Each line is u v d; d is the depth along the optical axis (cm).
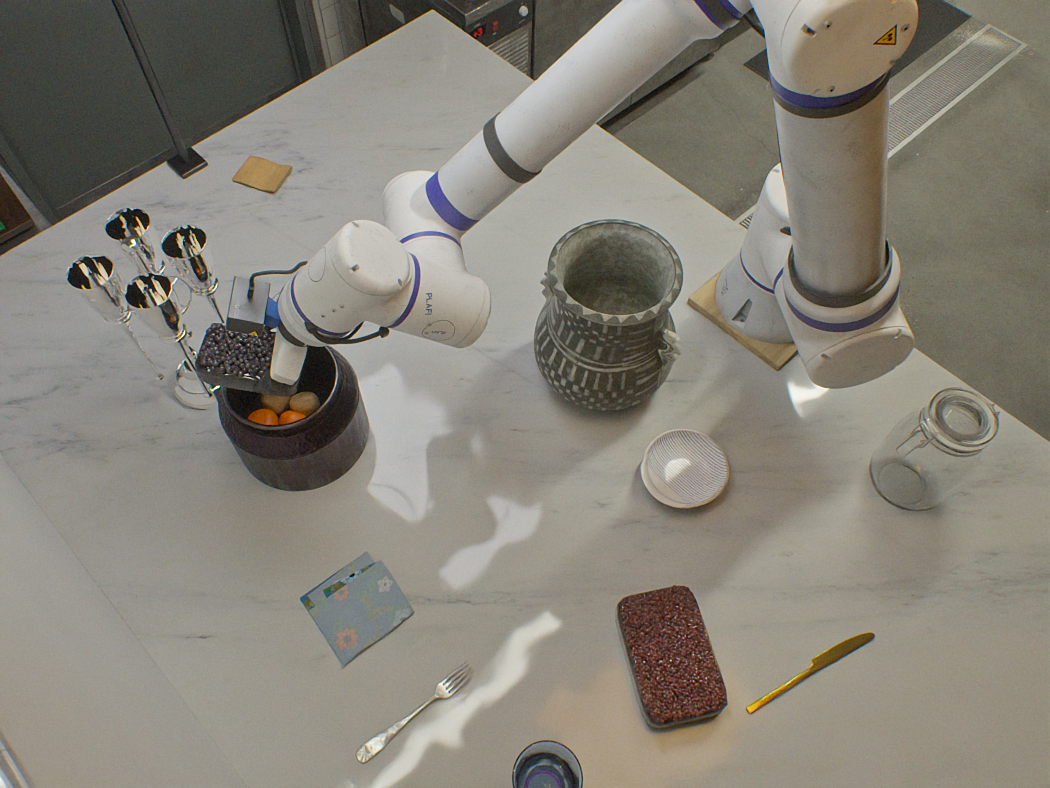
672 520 140.1
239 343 123.2
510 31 232.6
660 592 129.4
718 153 304.4
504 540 138.0
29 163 240.9
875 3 75.4
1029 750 122.9
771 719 124.6
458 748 122.2
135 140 259.2
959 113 316.0
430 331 111.2
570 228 171.6
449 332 112.2
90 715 73.5
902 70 327.7
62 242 168.3
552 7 237.2
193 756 100.8
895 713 125.3
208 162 179.6
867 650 129.8
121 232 130.4
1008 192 296.3
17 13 213.3
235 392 143.1
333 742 122.4
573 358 137.4
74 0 220.6
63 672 76.0
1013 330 266.9
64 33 224.2
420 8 229.8
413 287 106.4
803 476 144.4
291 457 131.7
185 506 140.4
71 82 234.0
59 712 66.2
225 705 124.8
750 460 145.8
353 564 135.5
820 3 75.7
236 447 135.0
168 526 138.6
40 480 142.5
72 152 247.6
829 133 90.9
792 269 124.0
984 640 130.8
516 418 149.4
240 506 140.5
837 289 116.9
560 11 240.7
